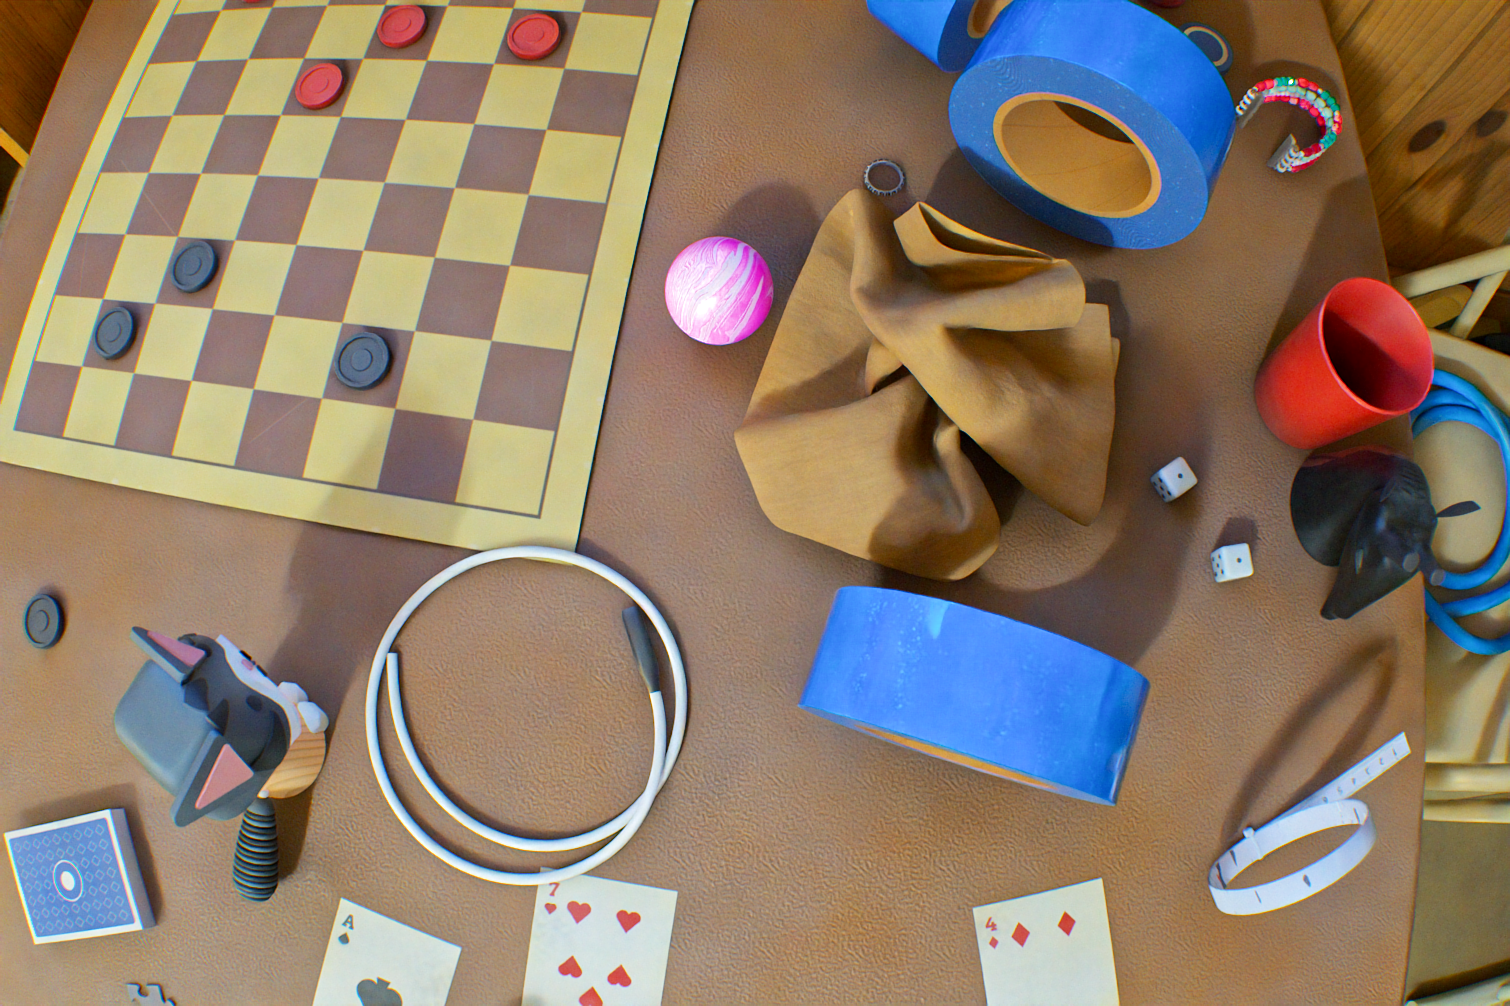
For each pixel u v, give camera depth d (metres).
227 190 0.523
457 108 0.534
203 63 0.544
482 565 0.483
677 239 0.521
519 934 0.447
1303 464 0.499
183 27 0.551
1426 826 1.147
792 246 0.521
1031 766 0.340
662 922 0.449
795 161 0.532
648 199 0.526
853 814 0.461
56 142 0.537
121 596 0.476
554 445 0.493
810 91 0.542
